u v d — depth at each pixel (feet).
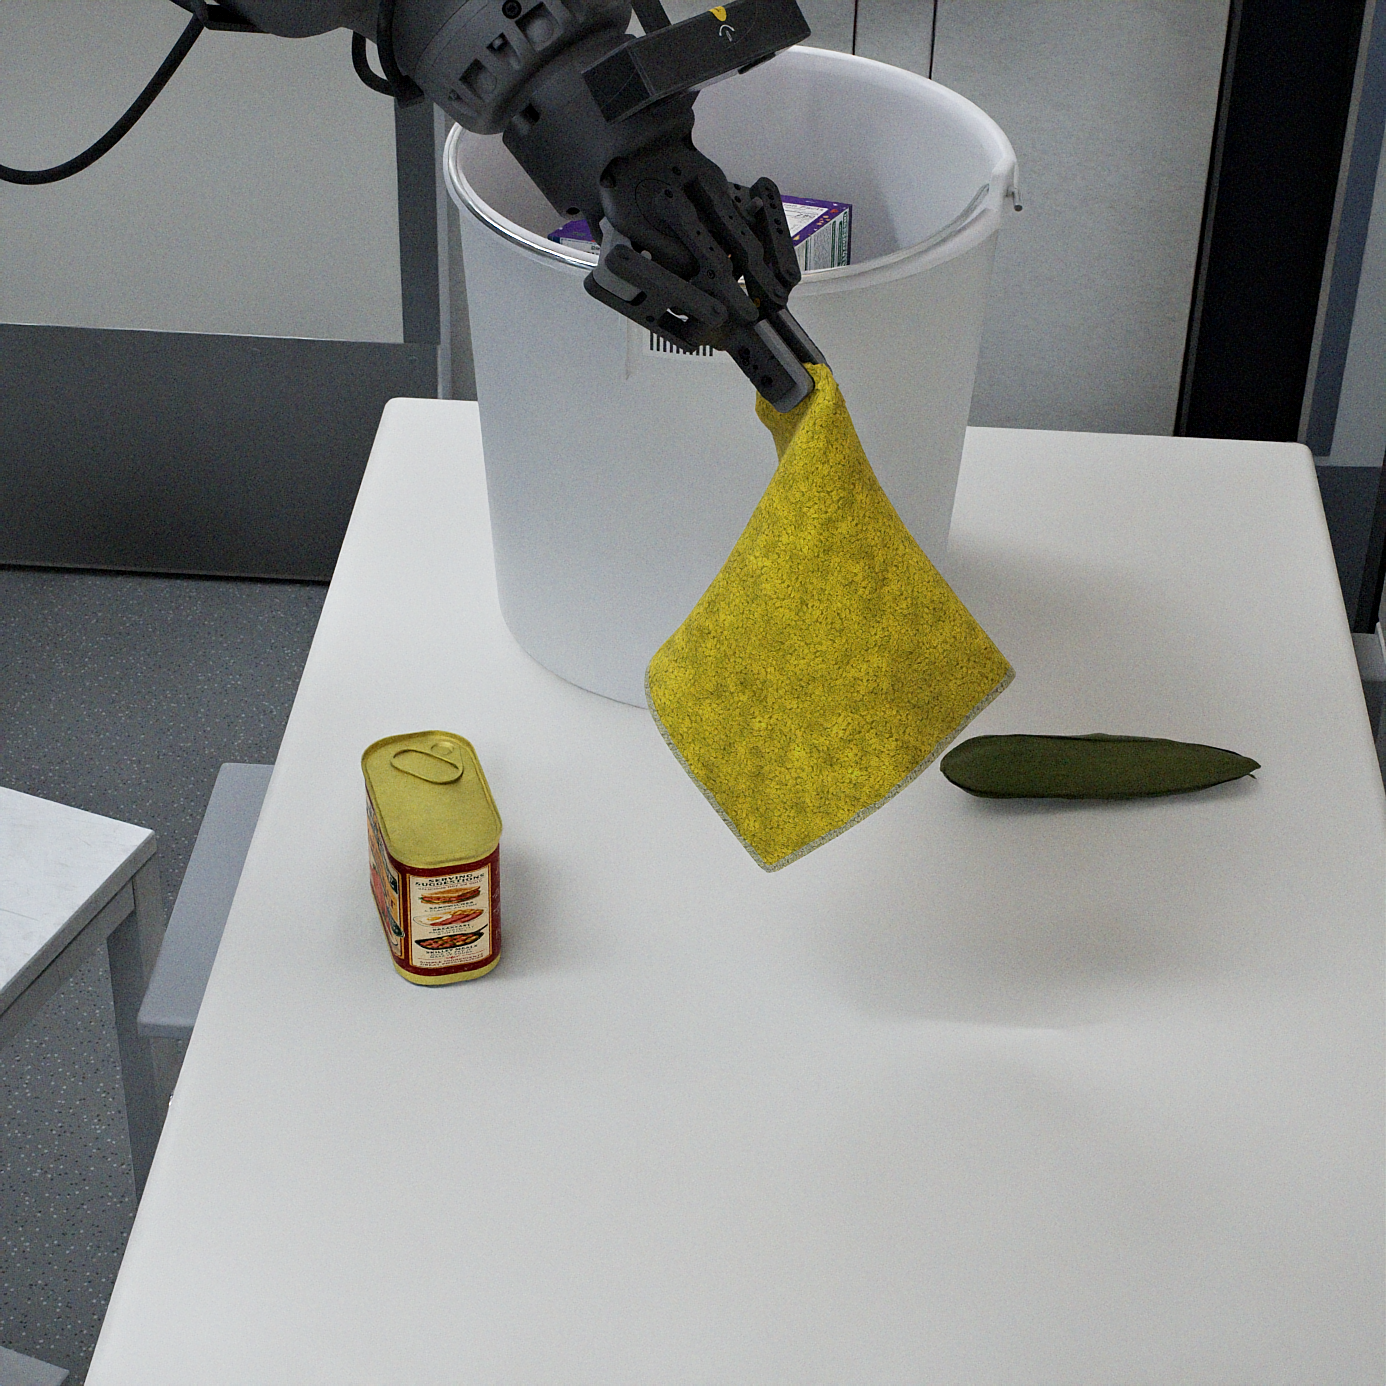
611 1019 4.740
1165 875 5.082
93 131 9.980
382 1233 4.338
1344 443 10.222
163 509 10.803
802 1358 4.157
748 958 4.873
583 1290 4.254
